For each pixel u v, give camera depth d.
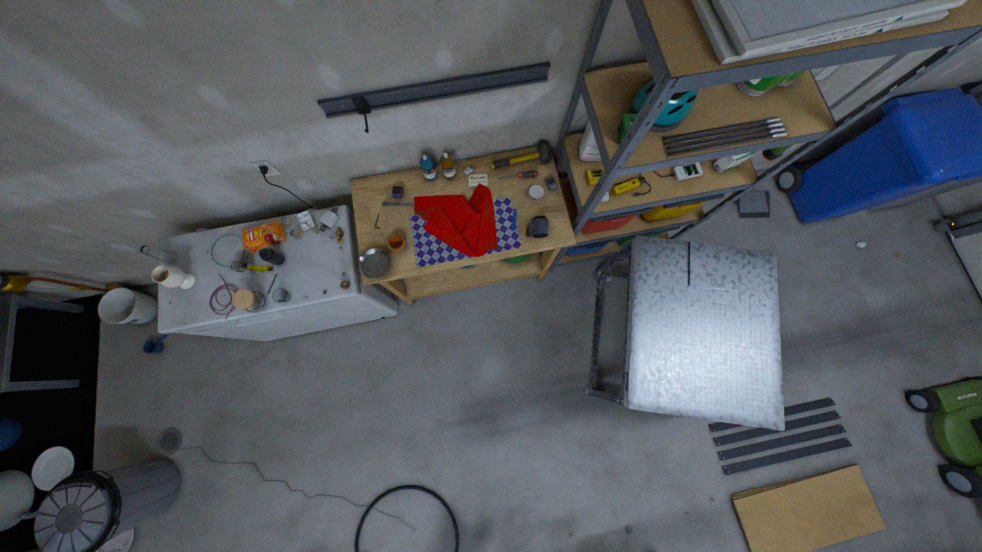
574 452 2.357
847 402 2.439
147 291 2.594
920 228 2.737
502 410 2.416
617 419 2.406
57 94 1.083
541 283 2.622
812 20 0.871
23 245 1.810
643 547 2.232
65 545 1.799
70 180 1.439
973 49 1.824
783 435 2.388
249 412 2.405
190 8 0.931
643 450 2.362
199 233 1.801
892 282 2.636
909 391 2.413
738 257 1.848
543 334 2.536
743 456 2.357
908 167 1.976
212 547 2.221
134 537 2.231
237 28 1.003
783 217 2.752
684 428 2.395
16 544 2.219
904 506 2.293
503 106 1.530
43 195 1.491
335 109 1.352
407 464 2.336
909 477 2.332
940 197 2.758
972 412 2.275
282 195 1.843
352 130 1.487
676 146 1.307
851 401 2.440
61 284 2.317
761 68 0.895
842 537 2.221
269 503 2.279
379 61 1.196
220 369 2.469
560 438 2.377
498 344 2.518
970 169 1.880
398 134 1.569
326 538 2.235
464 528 2.252
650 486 2.312
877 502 2.297
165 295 1.726
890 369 2.491
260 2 0.951
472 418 2.403
